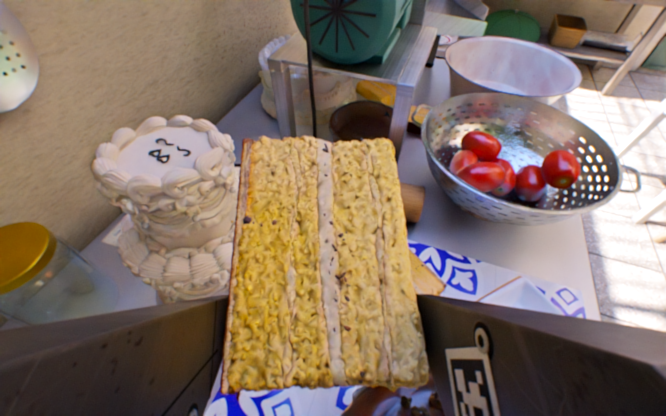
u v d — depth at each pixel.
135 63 0.483
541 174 0.492
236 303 0.107
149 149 0.281
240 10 0.678
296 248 0.115
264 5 0.755
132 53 0.474
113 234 0.486
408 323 0.102
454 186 0.435
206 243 0.304
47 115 0.391
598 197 0.427
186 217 0.274
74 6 0.386
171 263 0.295
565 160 0.456
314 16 0.405
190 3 0.549
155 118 0.295
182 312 0.075
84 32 0.405
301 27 0.422
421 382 0.100
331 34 0.415
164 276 0.291
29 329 0.052
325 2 0.387
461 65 0.779
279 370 0.098
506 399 0.060
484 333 0.067
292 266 0.112
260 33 0.771
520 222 0.427
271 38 0.824
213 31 0.620
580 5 2.333
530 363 0.053
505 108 0.568
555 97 0.615
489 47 0.776
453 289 0.433
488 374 0.066
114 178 0.236
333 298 0.107
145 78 0.506
